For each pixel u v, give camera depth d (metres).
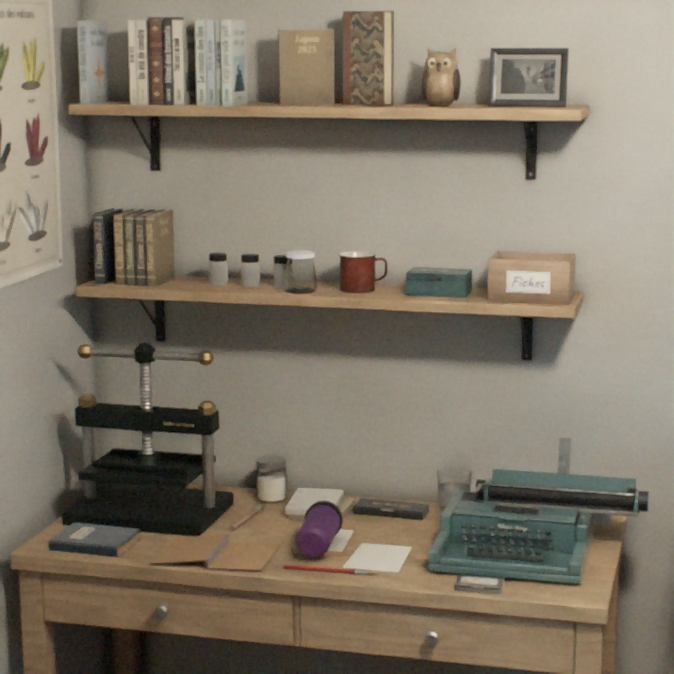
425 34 3.165
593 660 2.785
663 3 3.032
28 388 3.173
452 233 3.236
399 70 3.194
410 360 3.318
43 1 3.150
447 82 3.044
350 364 3.355
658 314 3.160
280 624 2.933
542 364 3.245
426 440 3.346
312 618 2.913
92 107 3.170
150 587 2.989
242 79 3.165
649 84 3.071
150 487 3.368
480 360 3.278
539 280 3.038
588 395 3.233
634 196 3.124
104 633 3.648
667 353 3.172
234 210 3.350
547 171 3.158
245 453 3.463
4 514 3.092
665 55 3.051
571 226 3.169
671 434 3.205
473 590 2.819
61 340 3.324
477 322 3.262
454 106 3.069
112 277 3.332
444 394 3.314
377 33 3.054
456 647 2.850
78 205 3.378
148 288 3.241
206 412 3.173
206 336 3.429
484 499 3.088
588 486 3.081
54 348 3.290
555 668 2.808
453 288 3.120
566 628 2.787
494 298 3.069
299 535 2.964
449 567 2.900
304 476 3.438
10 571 3.132
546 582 2.870
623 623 3.317
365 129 3.238
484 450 3.317
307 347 3.372
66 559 3.007
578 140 3.129
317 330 3.358
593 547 3.063
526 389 3.265
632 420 3.220
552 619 2.774
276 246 3.343
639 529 3.265
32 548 3.065
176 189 3.375
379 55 3.059
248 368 3.419
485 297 3.122
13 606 3.153
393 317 3.308
